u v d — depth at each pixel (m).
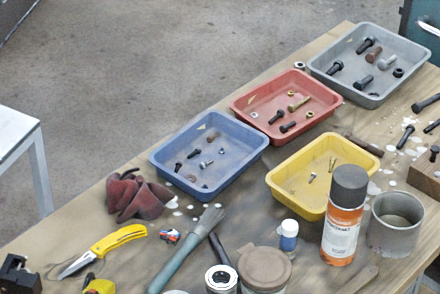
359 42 2.083
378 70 2.005
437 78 2.011
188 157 1.713
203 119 1.759
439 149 1.689
